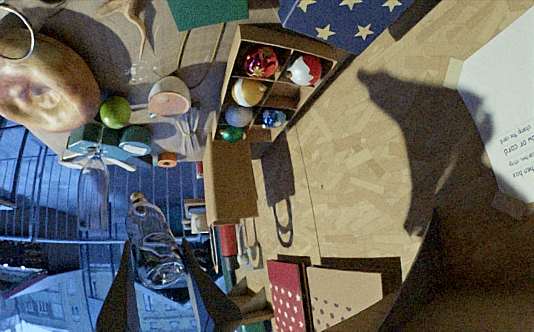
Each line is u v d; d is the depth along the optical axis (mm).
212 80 301
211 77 294
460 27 108
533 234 66
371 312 159
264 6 185
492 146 107
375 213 257
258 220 718
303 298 400
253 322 572
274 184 581
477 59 103
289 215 503
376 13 122
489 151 110
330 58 239
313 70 244
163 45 214
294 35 232
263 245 680
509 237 89
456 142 144
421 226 187
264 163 646
